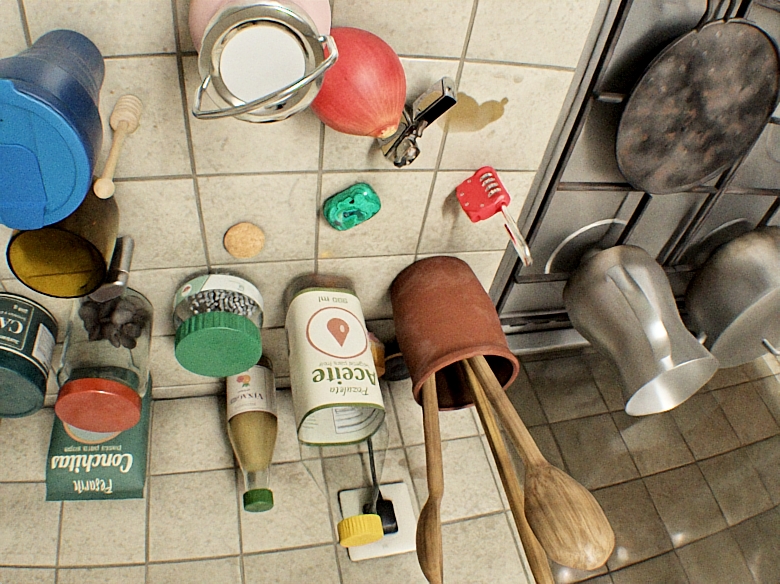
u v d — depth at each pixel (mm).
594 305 583
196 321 455
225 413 648
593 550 299
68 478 482
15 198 251
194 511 555
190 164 404
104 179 283
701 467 676
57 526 511
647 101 443
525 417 704
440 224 516
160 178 408
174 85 351
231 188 430
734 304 605
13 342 426
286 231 480
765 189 612
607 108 492
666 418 729
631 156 492
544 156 516
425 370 469
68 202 261
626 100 436
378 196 460
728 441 711
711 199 596
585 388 751
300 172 436
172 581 498
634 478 656
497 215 523
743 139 502
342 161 435
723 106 463
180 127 377
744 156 547
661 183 531
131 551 511
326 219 459
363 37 314
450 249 547
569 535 306
